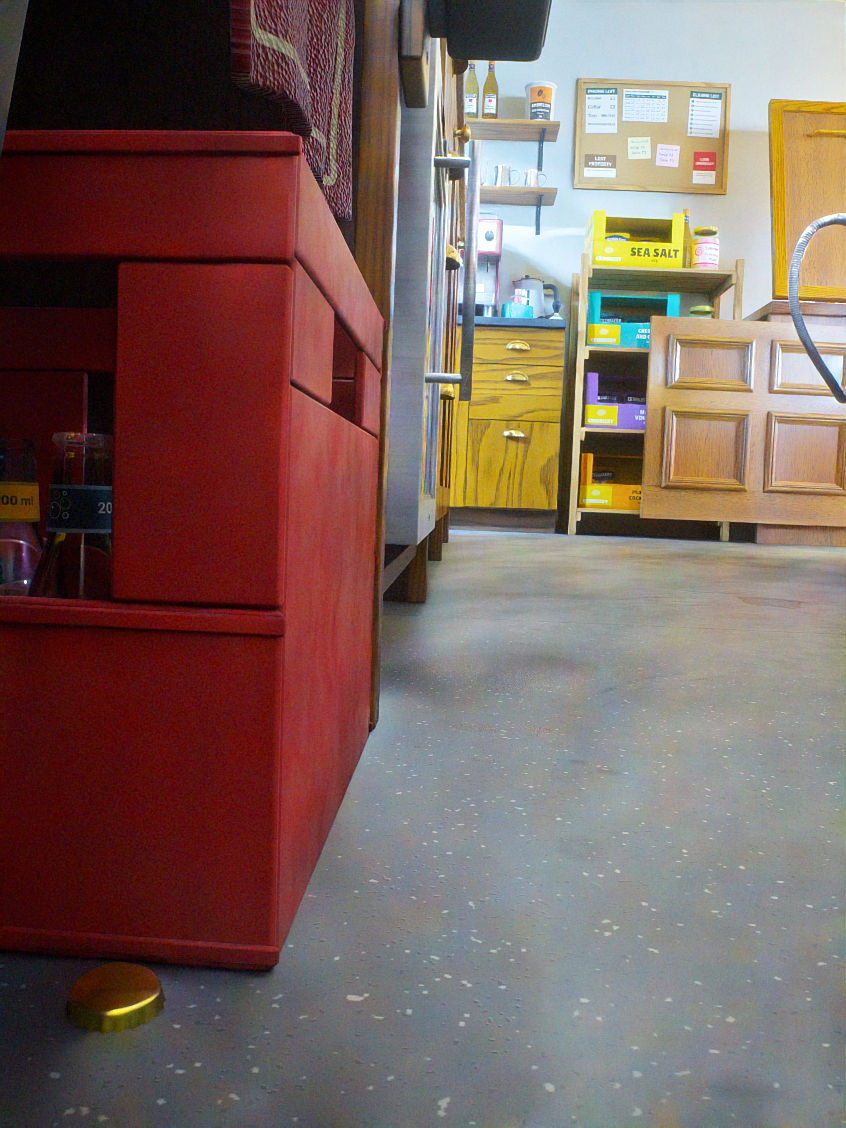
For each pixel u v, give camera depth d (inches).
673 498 150.98
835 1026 10.68
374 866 15.01
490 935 12.77
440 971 11.74
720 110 164.91
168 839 11.38
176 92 22.67
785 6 163.40
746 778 20.63
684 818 17.86
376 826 16.84
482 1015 10.75
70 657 11.25
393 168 22.53
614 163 166.50
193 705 11.23
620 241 153.74
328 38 15.81
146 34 22.59
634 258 153.90
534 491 155.48
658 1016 10.83
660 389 149.52
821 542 153.95
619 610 51.67
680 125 165.49
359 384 18.68
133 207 10.78
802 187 150.85
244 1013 10.57
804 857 16.00
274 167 10.68
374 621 23.43
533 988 11.40
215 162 10.70
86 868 11.46
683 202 167.03
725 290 158.23
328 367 13.91
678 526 171.73
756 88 164.82
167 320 10.87
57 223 10.84
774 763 21.91
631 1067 9.81
